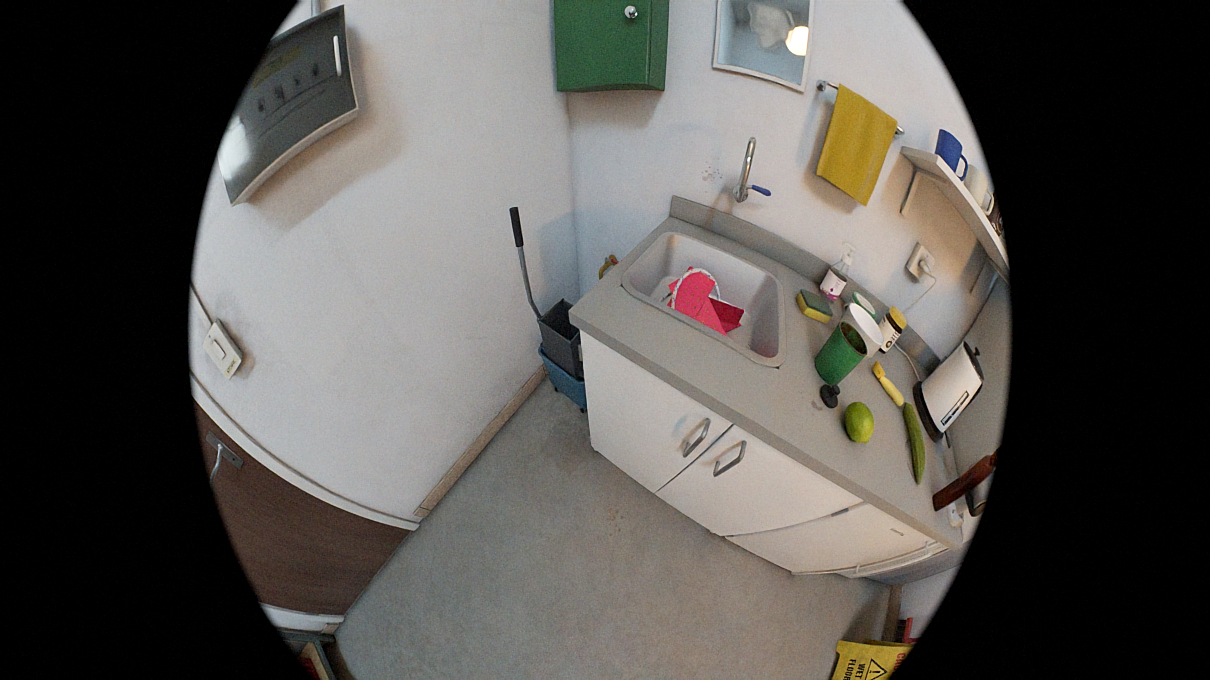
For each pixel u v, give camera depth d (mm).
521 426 1178
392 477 612
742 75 379
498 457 1060
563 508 921
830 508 267
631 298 456
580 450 1103
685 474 572
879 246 337
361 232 356
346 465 422
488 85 463
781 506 371
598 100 667
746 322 601
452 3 230
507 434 1144
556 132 759
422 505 772
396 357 554
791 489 324
